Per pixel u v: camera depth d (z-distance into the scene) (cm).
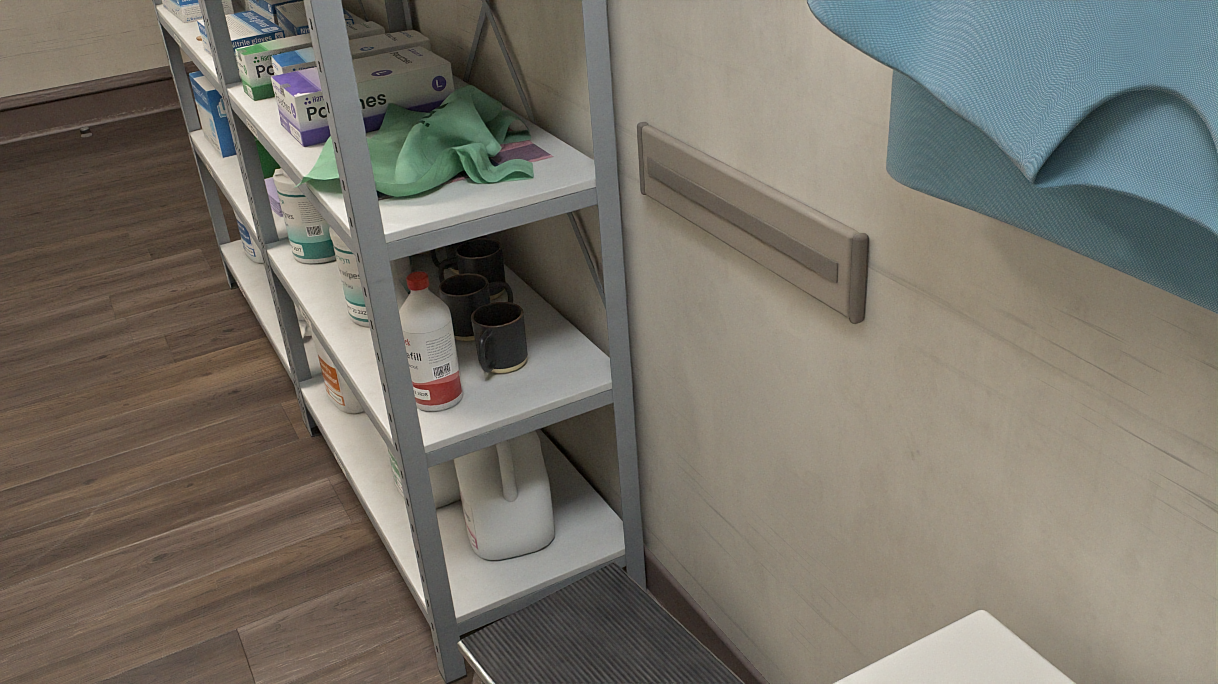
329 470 238.2
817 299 121.2
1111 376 89.4
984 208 87.0
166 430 256.9
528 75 179.4
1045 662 97.9
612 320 167.2
